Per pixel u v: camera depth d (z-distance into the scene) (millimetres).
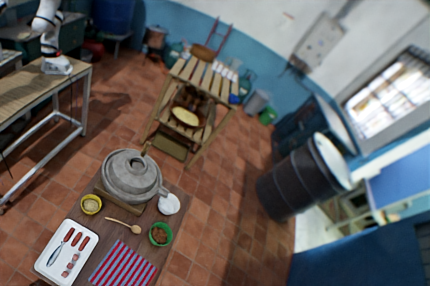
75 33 1519
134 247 1035
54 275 978
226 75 1176
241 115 2217
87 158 1786
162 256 1022
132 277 984
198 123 1495
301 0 742
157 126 1973
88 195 1059
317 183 1042
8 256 1486
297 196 1278
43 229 1560
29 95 1023
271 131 2182
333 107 1253
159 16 1947
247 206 1693
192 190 1718
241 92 2020
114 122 1959
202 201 1684
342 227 1686
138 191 963
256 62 1700
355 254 772
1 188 1670
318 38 859
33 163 1757
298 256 1429
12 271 1451
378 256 574
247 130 2107
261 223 1637
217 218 1634
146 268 999
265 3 1020
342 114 1110
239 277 1458
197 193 1710
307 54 1075
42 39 913
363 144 841
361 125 857
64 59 1052
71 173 1729
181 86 1725
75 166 1754
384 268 507
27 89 1044
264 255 1526
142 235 1057
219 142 1963
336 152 993
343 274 823
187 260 1504
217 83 1112
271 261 1507
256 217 1657
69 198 1650
